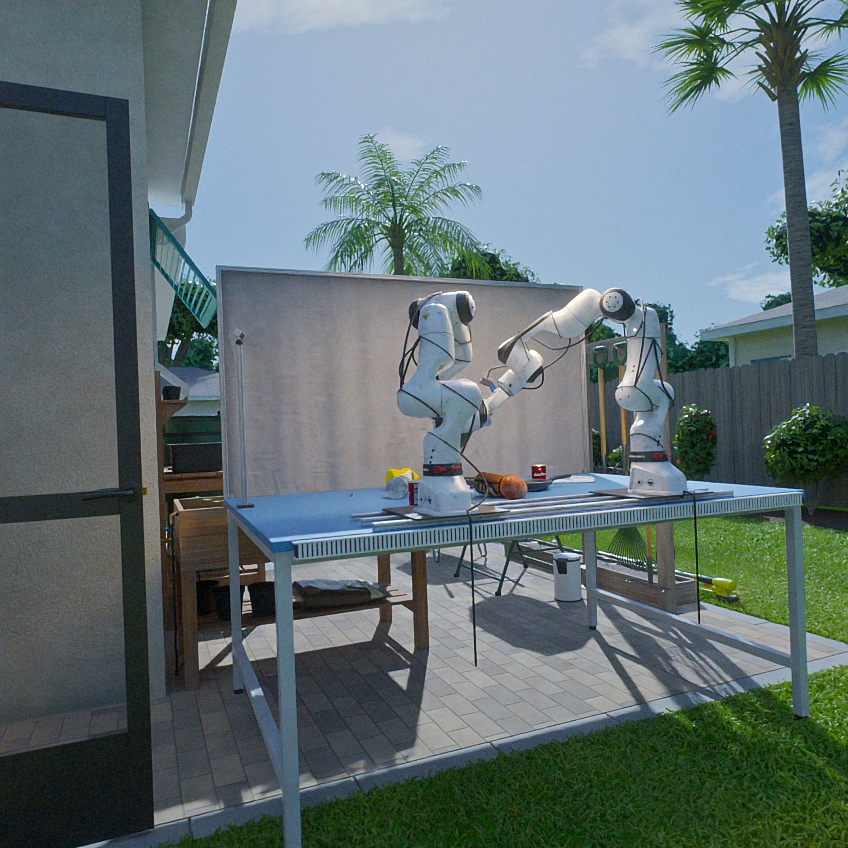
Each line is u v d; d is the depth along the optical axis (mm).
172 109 4172
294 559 1658
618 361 4016
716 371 9082
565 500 2162
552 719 2474
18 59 2654
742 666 2930
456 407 1945
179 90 3948
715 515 2236
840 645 3149
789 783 1980
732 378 8839
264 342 2961
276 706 2687
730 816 1828
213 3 3071
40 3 2688
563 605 4024
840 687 2657
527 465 3465
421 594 3321
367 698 2733
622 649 3207
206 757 2280
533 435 3478
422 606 3322
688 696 2634
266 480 2957
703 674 2855
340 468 3073
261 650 3393
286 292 2996
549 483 2696
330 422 3070
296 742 1690
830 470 7096
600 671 2934
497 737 2347
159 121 4323
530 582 4644
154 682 2808
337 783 2080
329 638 3549
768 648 2521
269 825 1840
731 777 2006
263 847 1751
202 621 3114
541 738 2327
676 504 2132
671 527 3763
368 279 3146
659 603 3794
